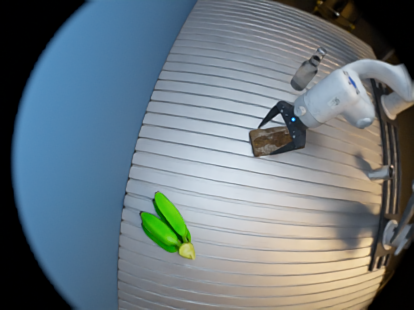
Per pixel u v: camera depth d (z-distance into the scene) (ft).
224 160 1.674
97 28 0.641
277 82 1.862
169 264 1.474
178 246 1.218
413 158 5.180
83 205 0.925
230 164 1.670
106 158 1.170
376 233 1.602
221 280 1.469
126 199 1.561
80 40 0.564
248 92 1.839
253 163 1.682
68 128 0.708
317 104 0.988
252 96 1.808
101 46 0.754
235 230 1.604
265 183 1.655
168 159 1.652
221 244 1.574
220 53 1.899
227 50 1.914
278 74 1.885
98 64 0.800
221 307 1.407
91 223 1.020
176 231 1.306
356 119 0.952
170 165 1.641
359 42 2.246
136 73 1.309
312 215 1.619
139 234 1.509
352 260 1.534
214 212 1.625
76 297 0.683
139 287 1.421
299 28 2.109
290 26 2.117
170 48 1.868
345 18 4.003
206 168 1.653
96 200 1.085
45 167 0.569
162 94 1.765
